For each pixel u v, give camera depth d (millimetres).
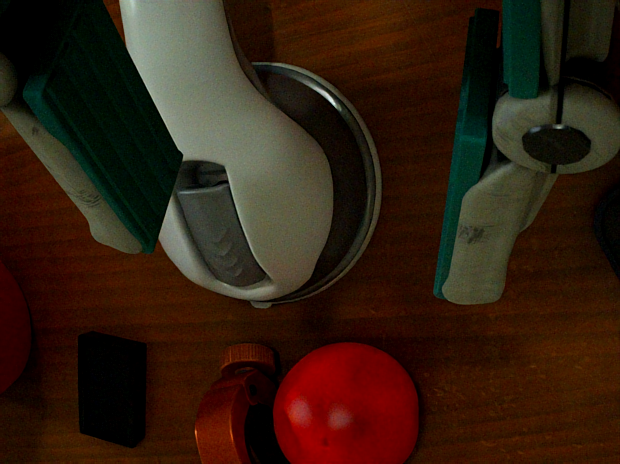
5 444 396
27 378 382
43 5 118
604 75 93
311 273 297
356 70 304
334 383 284
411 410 291
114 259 353
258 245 278
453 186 115
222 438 283
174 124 255
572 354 296
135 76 144
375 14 298
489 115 104
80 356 355
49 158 132
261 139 265
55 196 358
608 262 286
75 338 368
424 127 300
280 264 286
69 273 362
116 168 142
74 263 361
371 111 305
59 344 372
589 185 284
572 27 85
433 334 313
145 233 161
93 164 135
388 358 300
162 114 255
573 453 302
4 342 344
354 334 323
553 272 294
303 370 294
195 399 352
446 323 310
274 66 309
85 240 356
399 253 311
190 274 301
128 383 350
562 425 302
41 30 120
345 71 306
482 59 108
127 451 370
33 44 118
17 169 363
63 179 139
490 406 310
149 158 156
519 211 118
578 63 92
